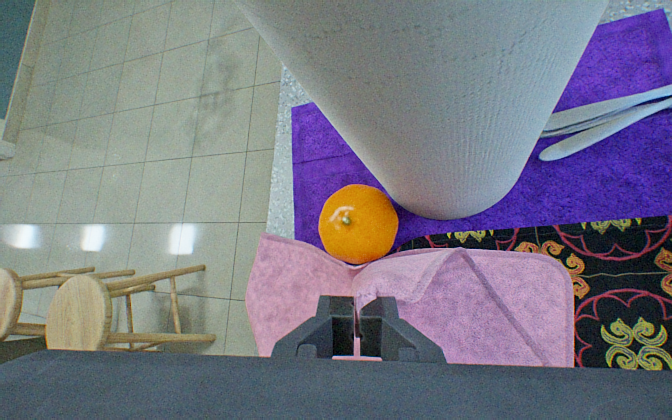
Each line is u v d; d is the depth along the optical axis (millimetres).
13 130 2264
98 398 76
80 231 1837
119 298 1628
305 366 85
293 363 86
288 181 311
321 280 271
